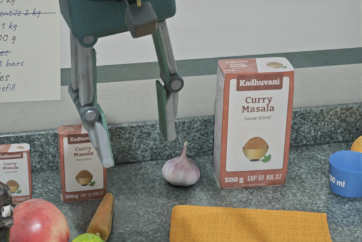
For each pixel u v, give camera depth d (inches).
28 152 48.36
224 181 51.48
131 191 51.24
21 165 48.58
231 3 52.04
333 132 57.26
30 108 51.84
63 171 48.95
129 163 54.48
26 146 48.67
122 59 51.90
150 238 46.62
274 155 51.17
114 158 54.10
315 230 46.70
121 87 52.69
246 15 52.63
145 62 52.36
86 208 49.36
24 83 51.02
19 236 42.38
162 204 49.93
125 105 53.29
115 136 53.44
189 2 51.35
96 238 42.51
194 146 55.13
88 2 31.80
